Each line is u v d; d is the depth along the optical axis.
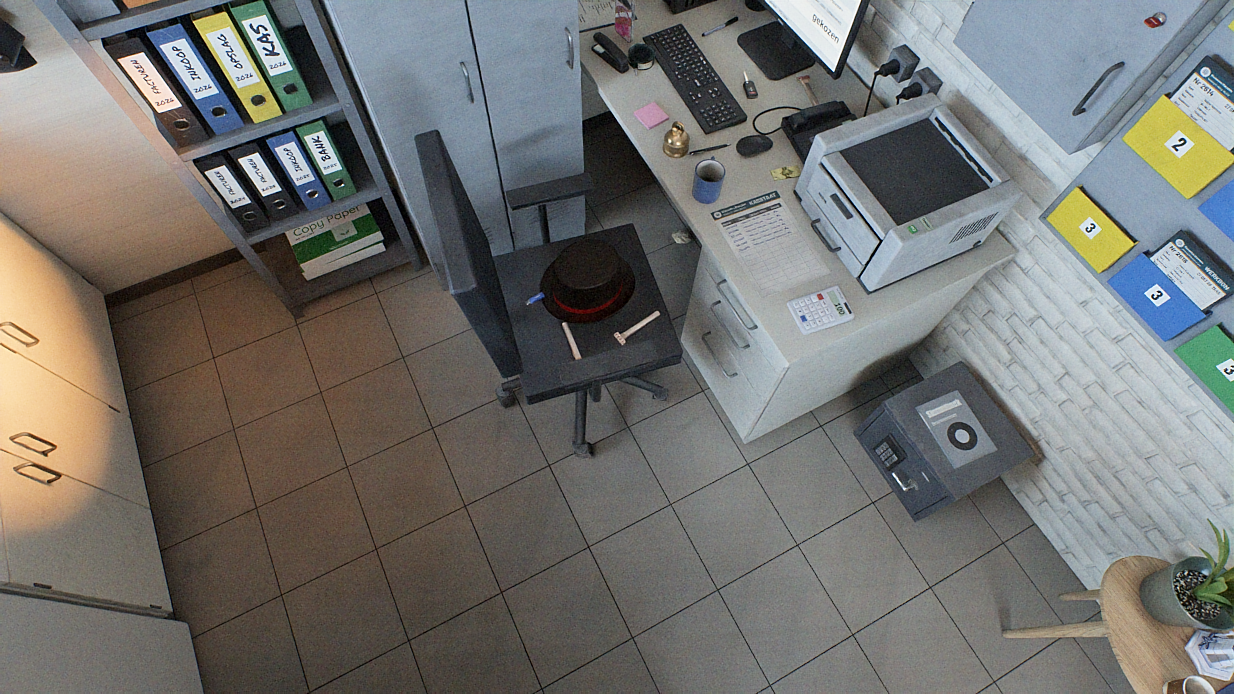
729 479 2.326
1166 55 1.307
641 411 2.428
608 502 2.281
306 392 2.431
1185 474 1.702
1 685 1.311
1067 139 1.512
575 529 2.240
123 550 1.897
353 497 2.270
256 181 2.012
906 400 2.144
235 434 2.358
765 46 2.185
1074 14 1.388
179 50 1.612
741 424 2.267
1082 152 1.604
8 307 1.875
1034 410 2.074
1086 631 1.780
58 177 2.069
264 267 2.266
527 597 2.143
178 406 2.396
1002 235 1.915
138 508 2.067
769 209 1.913
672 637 2.101
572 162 2.329
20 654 1.387
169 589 2.129
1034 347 1.975
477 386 2.456
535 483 2.304
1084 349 1.823
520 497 2.282
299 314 2.543
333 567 2.170
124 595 1.813
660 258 2.718
